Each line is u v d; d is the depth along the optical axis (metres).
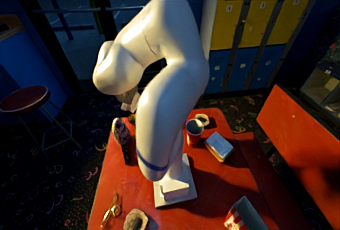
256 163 0.954
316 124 0.638
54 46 1.833
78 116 1.975
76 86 2.220
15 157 1.573
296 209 0.776
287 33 1.602
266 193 0.830
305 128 0.686
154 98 0.173
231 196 0.553
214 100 2.119
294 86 2.291
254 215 0.399
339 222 0.587
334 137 0.580
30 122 1.920
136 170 0.635
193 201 0.545
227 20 1.435
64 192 1.310
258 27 1.518
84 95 2.297
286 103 0.776
